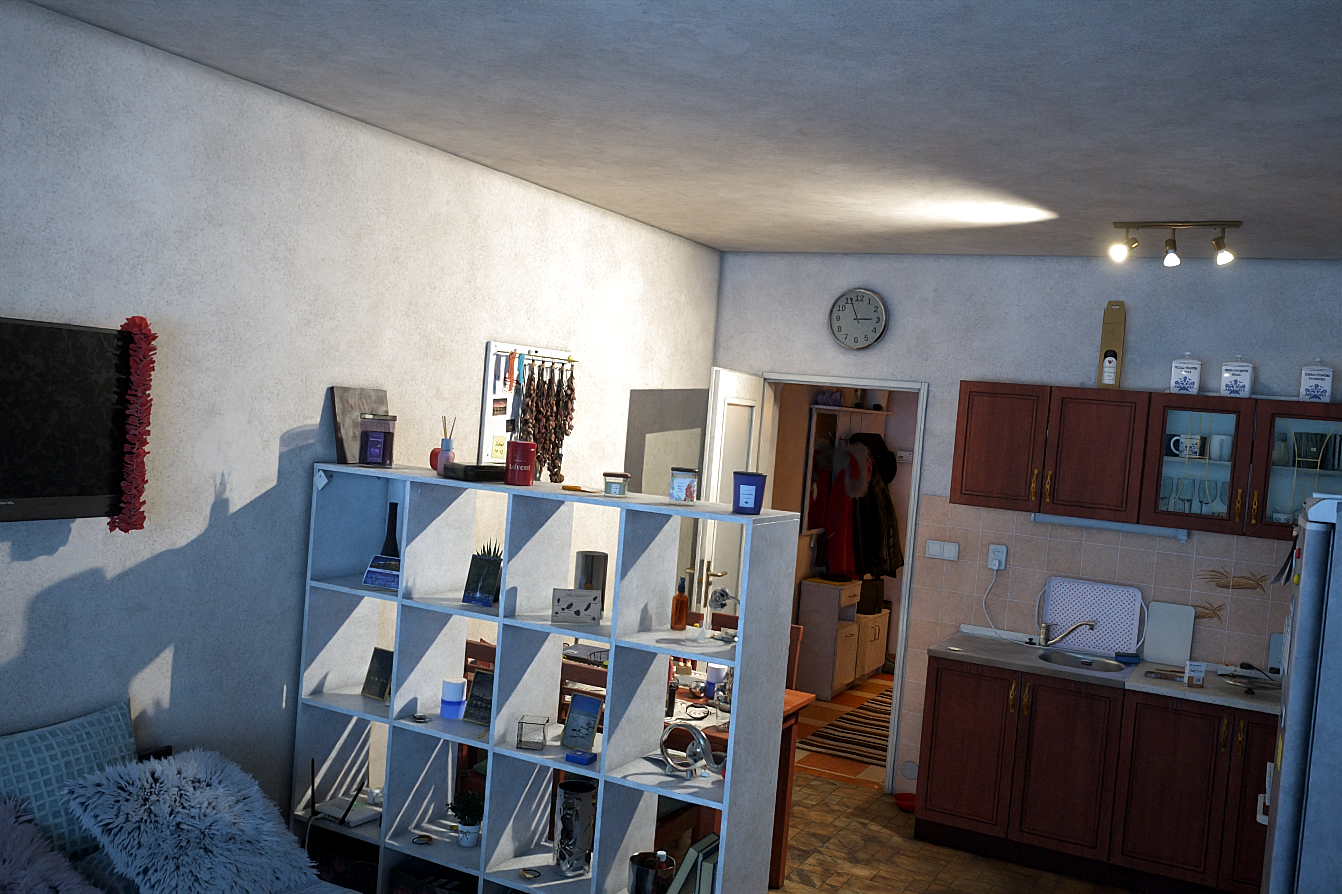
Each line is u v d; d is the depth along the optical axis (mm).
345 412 3772
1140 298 5229
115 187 3012
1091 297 5325
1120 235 4716
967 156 3567
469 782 4099
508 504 3347
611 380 5295
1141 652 5209
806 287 5964
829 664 7514
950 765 5045
